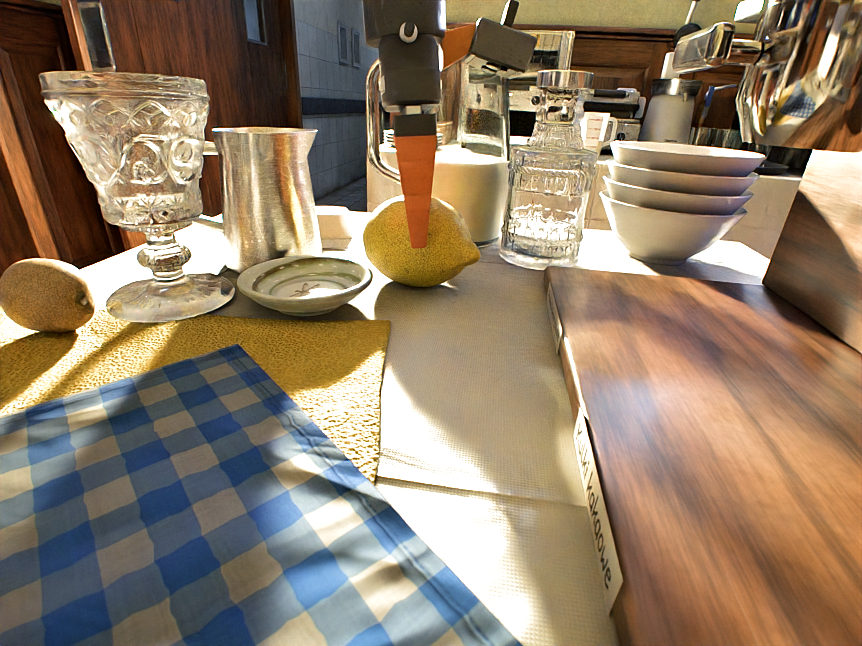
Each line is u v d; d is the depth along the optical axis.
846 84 0.191
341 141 4.762
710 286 0.347
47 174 1.625
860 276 0.256
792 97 0.205
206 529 0.150
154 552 0.142
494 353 0.271
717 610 0.117
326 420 0.207
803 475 0.164
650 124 1.610
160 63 1.743
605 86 1.817
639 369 0.230
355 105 5.012
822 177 0.295
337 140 4.643
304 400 0.221
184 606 0.127
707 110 1.741
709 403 0.205
